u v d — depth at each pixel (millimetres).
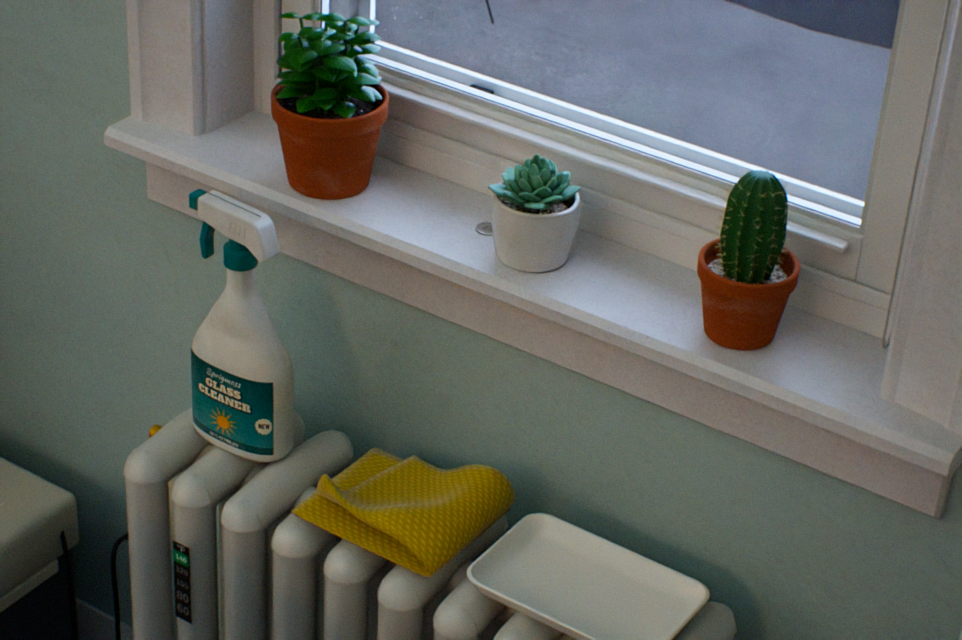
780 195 1688
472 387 1991
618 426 1901
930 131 1617
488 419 1998
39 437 2460
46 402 2420
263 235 1856
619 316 1790
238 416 1953
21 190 2273
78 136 2175
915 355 1660
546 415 1949
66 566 2336
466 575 1888
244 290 1901
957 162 1561
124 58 2079
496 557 1852
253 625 1999
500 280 1835
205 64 2014
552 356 1891
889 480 1726
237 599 1978
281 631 1958
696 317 1795
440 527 1851
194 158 2008
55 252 2285
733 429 1802
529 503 2015
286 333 2117
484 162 1956
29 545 2285
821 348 1760
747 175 1692
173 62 2021
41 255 2303
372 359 2058
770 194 1682
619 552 1859
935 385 1658
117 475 2400
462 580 1888
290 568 1910
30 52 2161
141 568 2049
